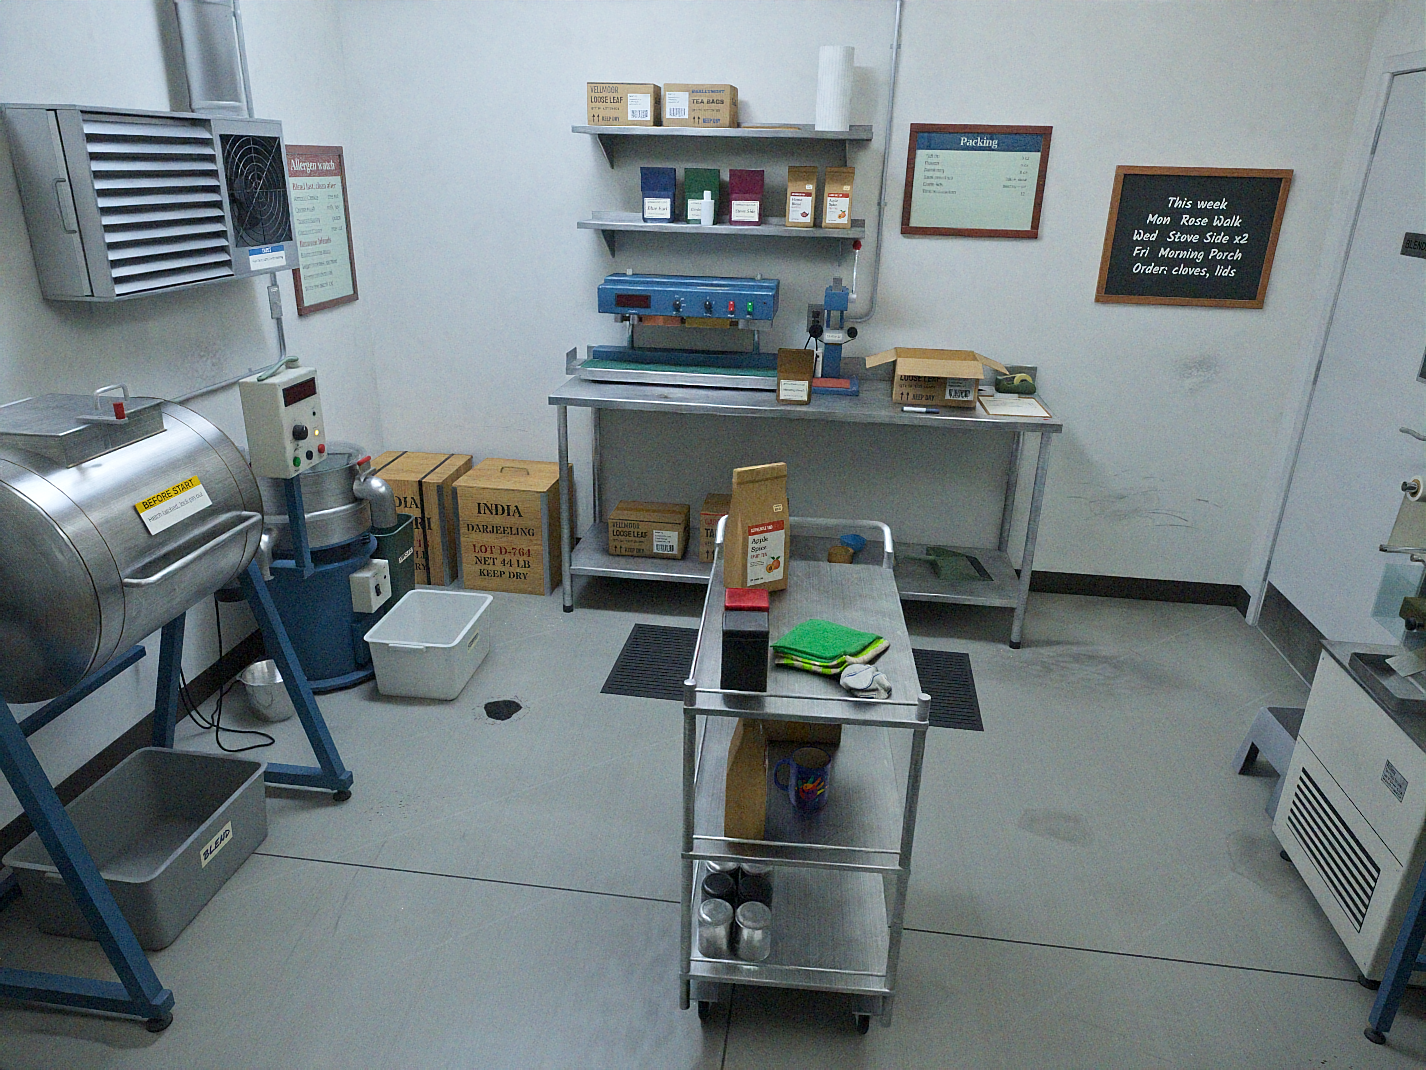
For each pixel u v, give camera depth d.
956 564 4.004
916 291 3.886
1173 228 3.669
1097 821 2.772
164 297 2.939
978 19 3.519
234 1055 1.991
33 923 2.315
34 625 1.849
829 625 2.008
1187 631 3.933
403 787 2.845
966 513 4.187
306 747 3.025
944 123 3.655
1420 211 3.034
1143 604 4.169
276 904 2.392
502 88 3.823
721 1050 2.029
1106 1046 2.061
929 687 3.451
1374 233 3.289
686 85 3.513
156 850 2.558
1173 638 3.871
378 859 2.553
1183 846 2.678
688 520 4.125
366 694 3.329
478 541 4.063
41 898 2.230
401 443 4.429
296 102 3.559
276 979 2.176
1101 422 3.972
